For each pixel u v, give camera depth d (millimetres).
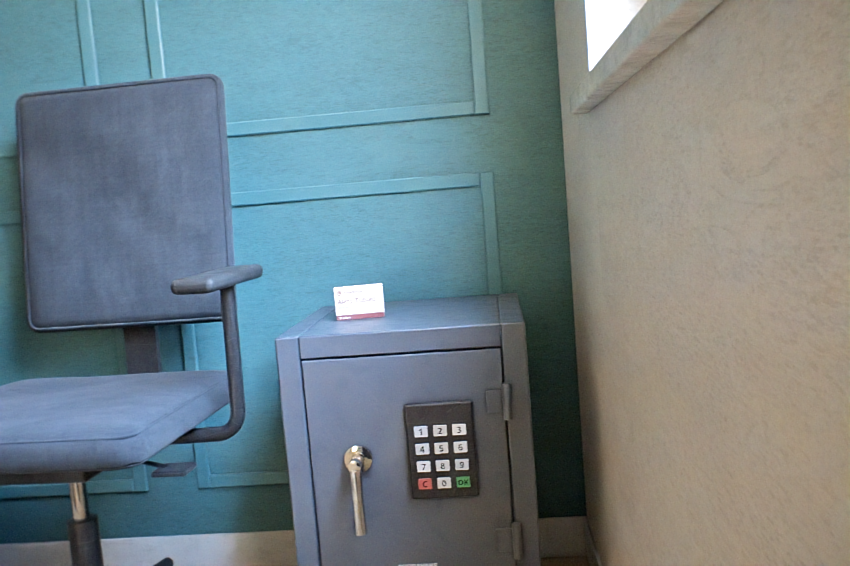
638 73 849
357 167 1770
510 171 1746
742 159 524
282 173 1783
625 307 1049
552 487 1815
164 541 1891
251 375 1838
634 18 692
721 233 584
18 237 1844
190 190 1636
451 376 1367
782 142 451
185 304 1637
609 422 1297
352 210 1781
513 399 1363
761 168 489
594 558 1645
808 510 452
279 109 1769
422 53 1733
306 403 1391
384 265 1789
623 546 1236
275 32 1751
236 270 1375
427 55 1733
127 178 1658
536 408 1798
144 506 1891
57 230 1670
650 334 888
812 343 429
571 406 1792
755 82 488
